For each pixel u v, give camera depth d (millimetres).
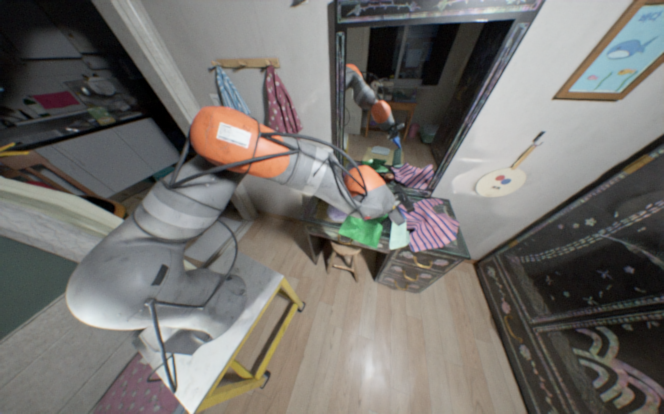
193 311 460
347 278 1329
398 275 1059
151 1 743
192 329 499
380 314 1143
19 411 657
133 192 2149
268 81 792
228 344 548
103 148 1810
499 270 1092
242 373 807
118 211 974
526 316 879
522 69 572
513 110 653
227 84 866
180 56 881
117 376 931
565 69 545
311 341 1043
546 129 665
